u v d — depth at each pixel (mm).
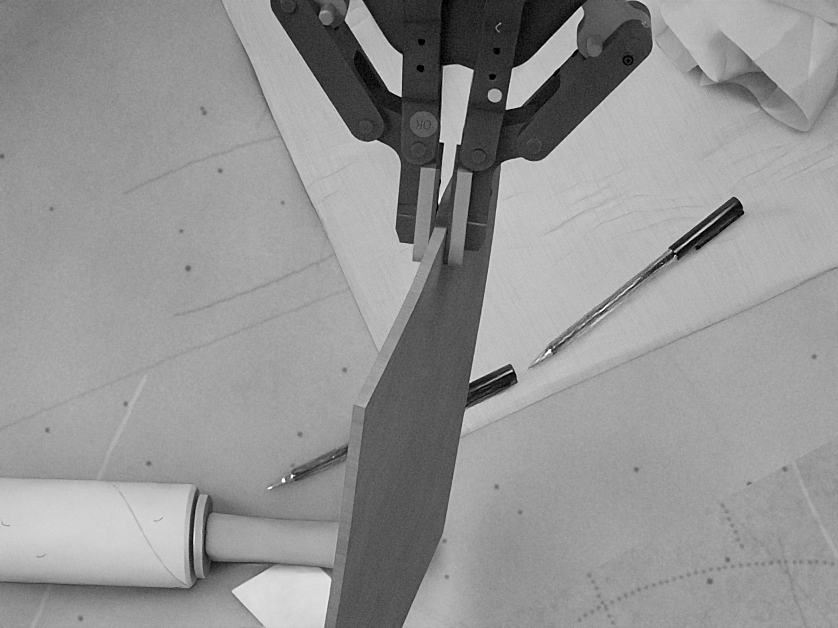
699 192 1025
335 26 633
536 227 1022
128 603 991
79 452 1003
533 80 1034
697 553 996
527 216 1023
